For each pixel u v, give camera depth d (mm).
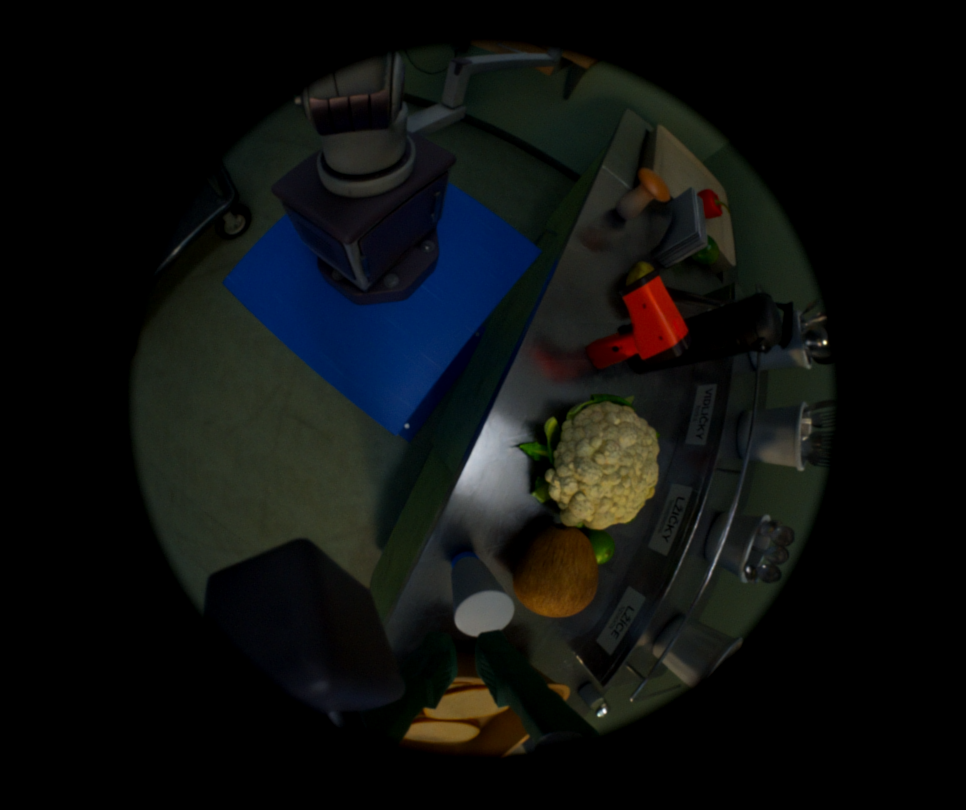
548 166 1440
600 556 313
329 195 244
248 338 961
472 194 1281
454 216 509
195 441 853
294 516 969
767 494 341
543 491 350
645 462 282
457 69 219
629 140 507
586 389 389
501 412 353
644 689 315
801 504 261
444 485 526
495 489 344
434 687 85
